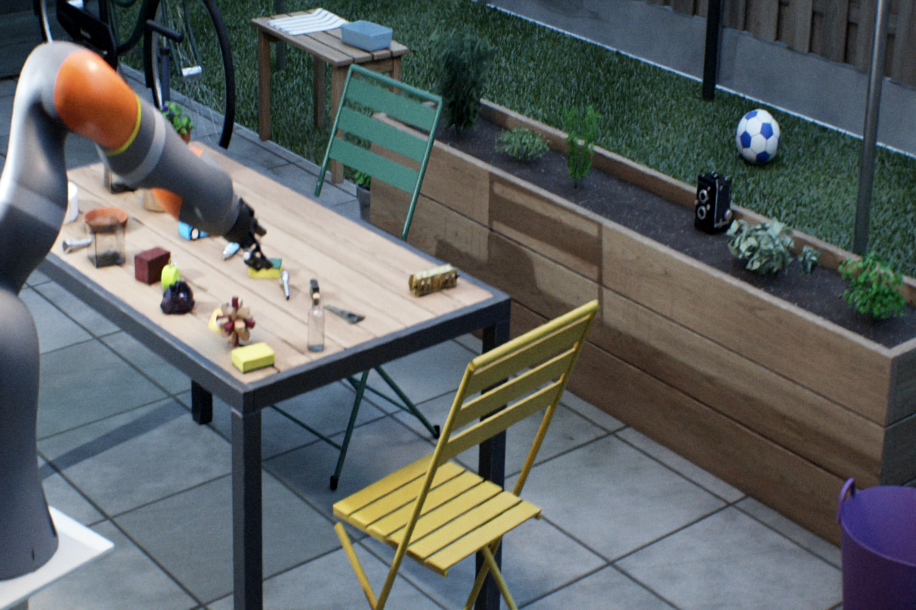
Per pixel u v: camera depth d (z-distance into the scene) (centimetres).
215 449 513.8
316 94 782.9
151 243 431.8
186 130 474.9
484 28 949.3
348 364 378.8
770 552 473.1
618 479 506.4
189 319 391.6
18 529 328.0
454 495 388.0
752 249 514.6
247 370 368.0
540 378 365.6
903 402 460.0
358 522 377.1
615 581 457.3
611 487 501.9
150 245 430.6
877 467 460.7
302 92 837.1
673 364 516.4
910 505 446.6
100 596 441.7
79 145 755.7
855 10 799.2
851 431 465.8
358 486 497.0
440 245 599.0
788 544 477.3
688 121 816.1
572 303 548.5
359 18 965.9
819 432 474.9
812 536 481.4
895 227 701.3
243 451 364.0
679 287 509.2
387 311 399.8
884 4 570.7
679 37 889.5
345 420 533.5
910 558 448.8
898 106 787.7
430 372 566.0
